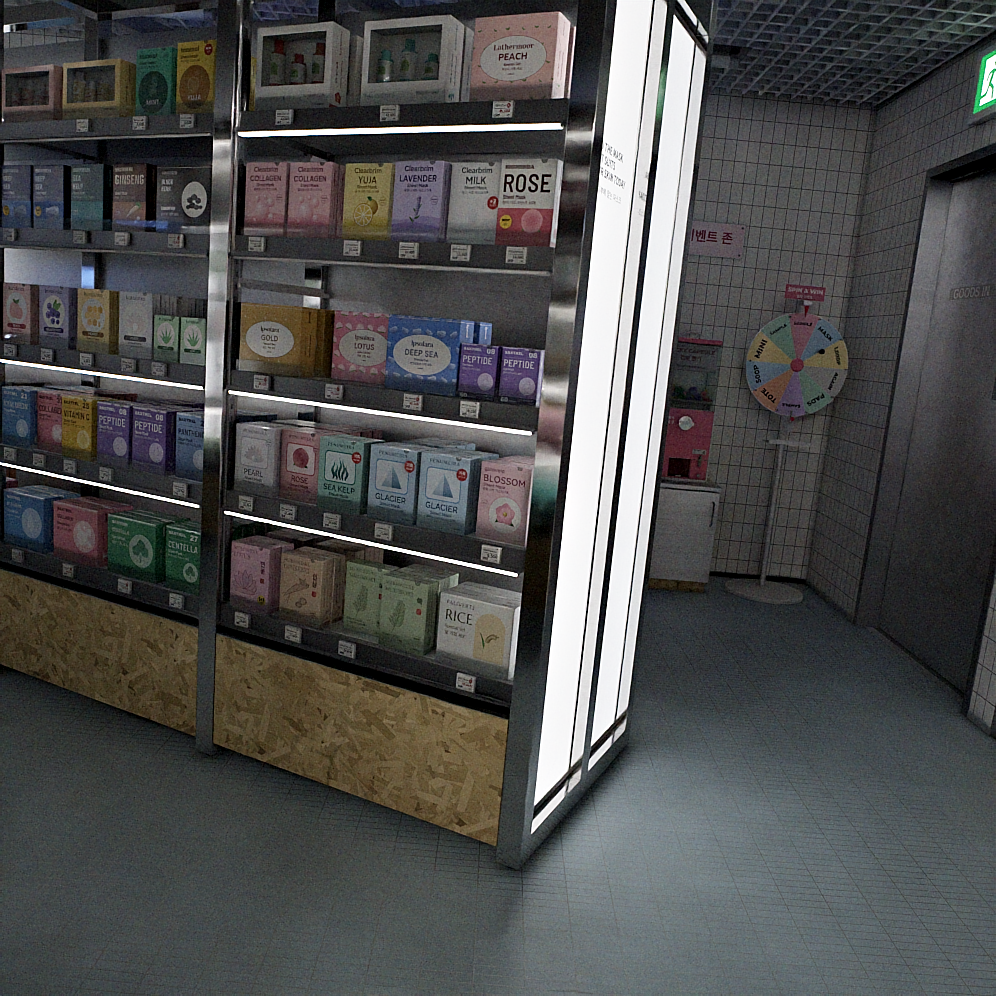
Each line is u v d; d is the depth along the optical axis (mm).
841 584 4436
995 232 3472
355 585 2209
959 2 3124
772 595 4537
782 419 4778
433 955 1723
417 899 1890
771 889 2038
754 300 4667
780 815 2379
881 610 4192
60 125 2388
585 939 1809
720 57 3875
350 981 1633
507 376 1909
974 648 3177
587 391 2019
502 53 1814
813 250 4618
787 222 4594
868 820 2391
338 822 2157
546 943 1787
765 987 1713
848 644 3919
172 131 2195
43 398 2601
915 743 2922
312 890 1888
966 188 3728
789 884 2064
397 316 2003
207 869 1926
